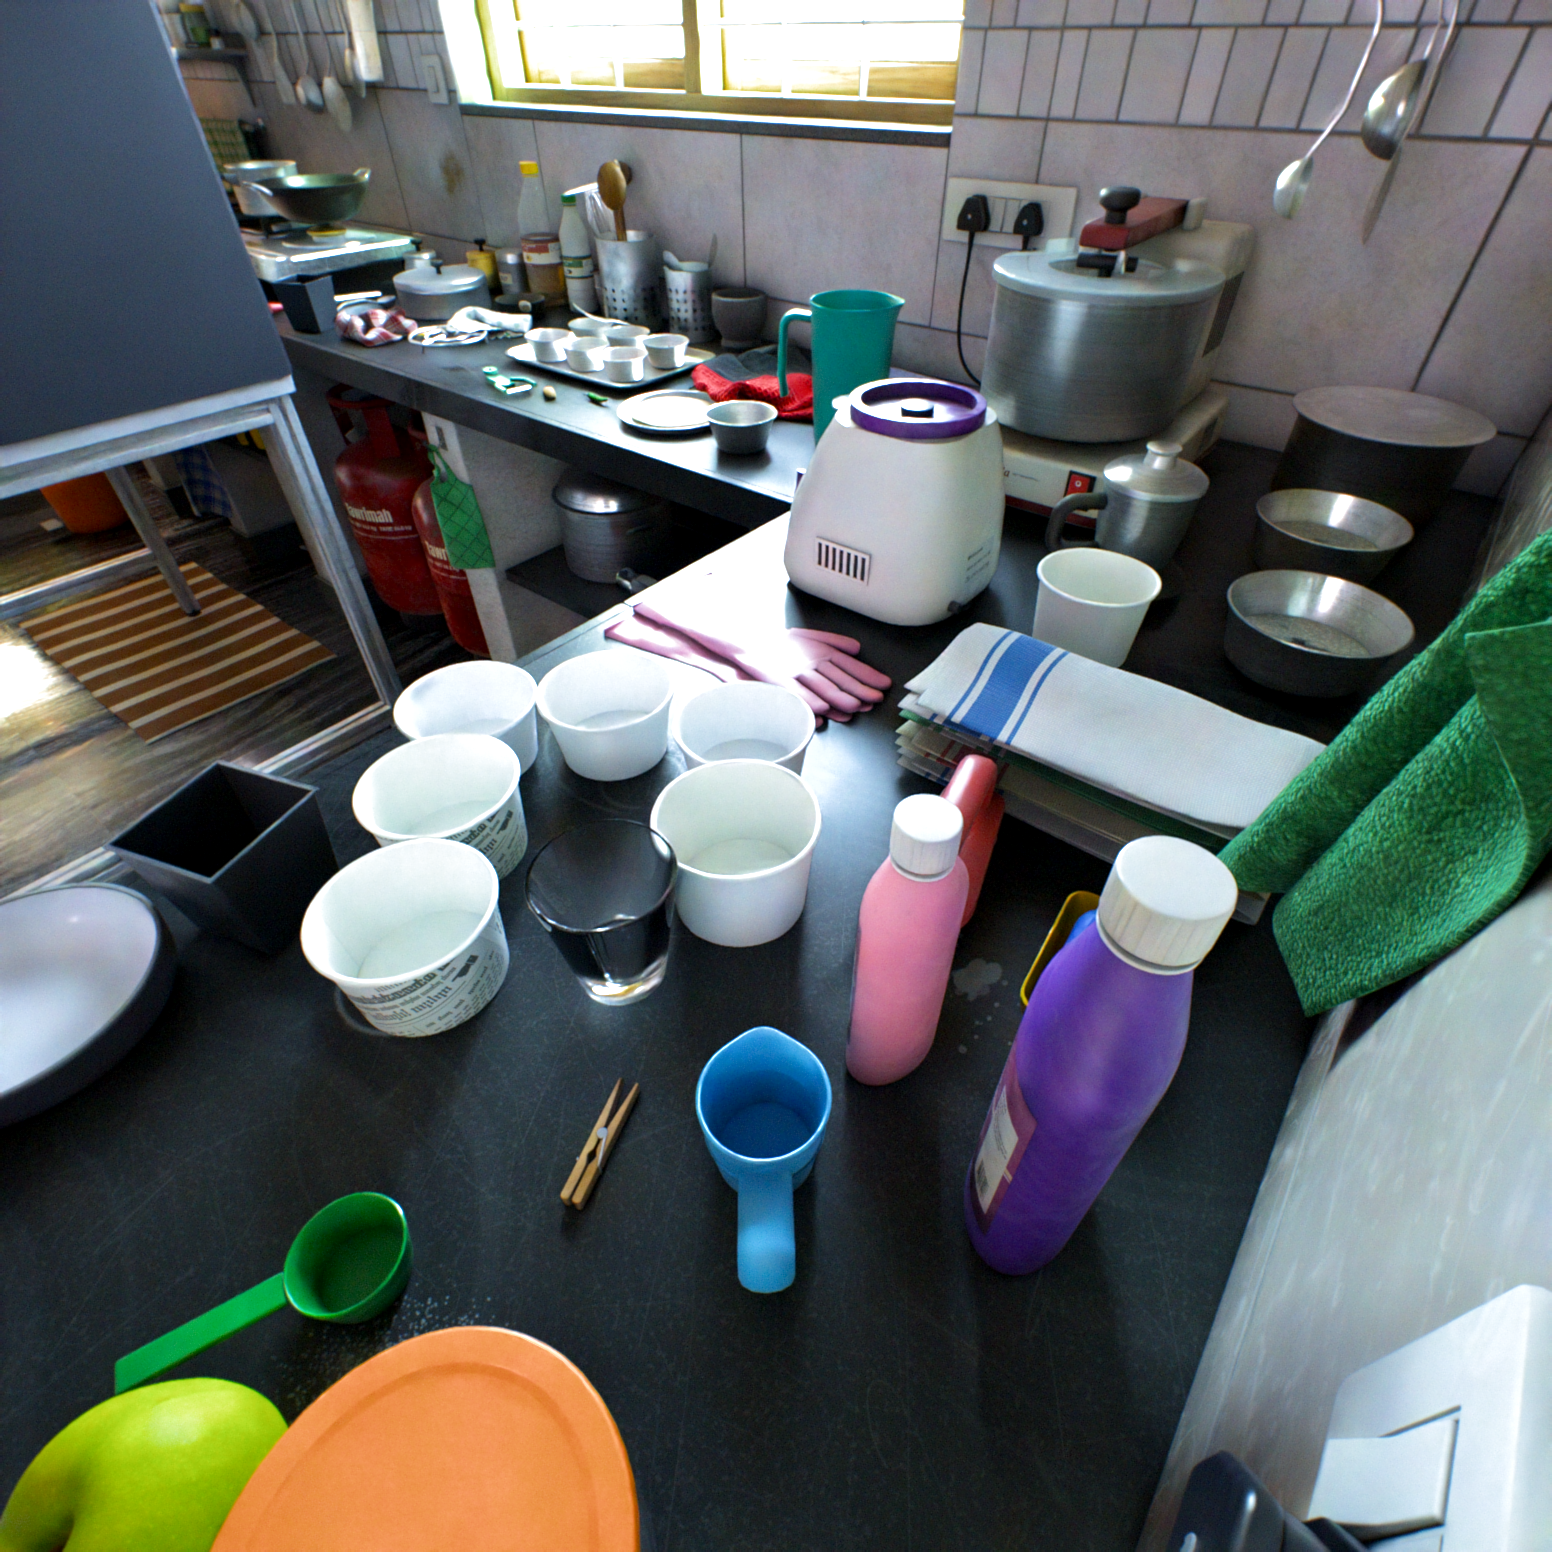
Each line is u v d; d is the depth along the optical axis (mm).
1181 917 258
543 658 833
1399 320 1087
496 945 525
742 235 1619
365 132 2135
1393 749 391
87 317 1117
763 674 786
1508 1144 219
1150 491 817
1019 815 656
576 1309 405
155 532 2288
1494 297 1021
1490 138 955
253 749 2002
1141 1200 444
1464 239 1010
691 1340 396
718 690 693
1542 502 714
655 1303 407
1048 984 322
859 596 858
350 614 1619
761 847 625
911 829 371
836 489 819
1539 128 929
